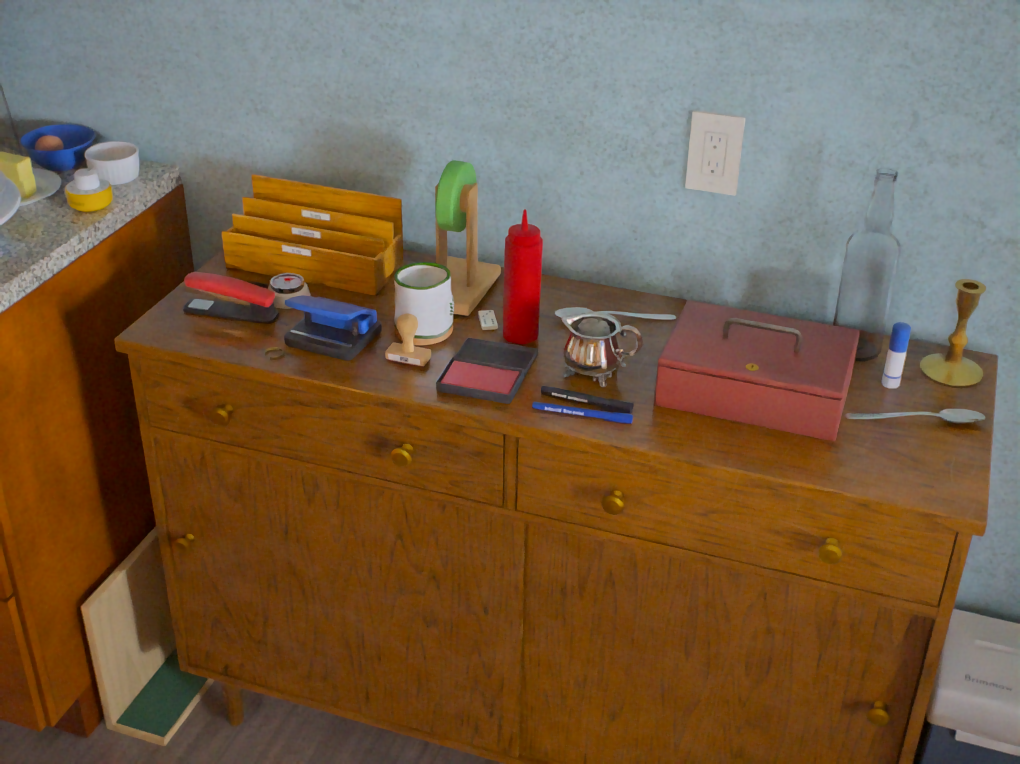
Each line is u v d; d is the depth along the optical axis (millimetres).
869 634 1790
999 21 1731
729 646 1886
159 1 2149
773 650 1862
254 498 2038
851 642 1807
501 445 1810
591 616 1947
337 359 1899
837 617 1793
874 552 1691
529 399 1818
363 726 2411
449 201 1939
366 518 1978
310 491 1989
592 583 1913
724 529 1754
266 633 2195
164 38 2182
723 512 1740
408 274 1950
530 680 2061
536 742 2130
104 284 2152
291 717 2427
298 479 1985
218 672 2290
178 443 2033
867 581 1719
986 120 1801
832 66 1834
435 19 2001
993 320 1945
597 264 2124
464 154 2103
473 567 1955
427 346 1934
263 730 2399
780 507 1705
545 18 1940
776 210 1972
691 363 1759
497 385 1821
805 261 1998
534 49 1971
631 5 1887
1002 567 2157
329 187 2121
